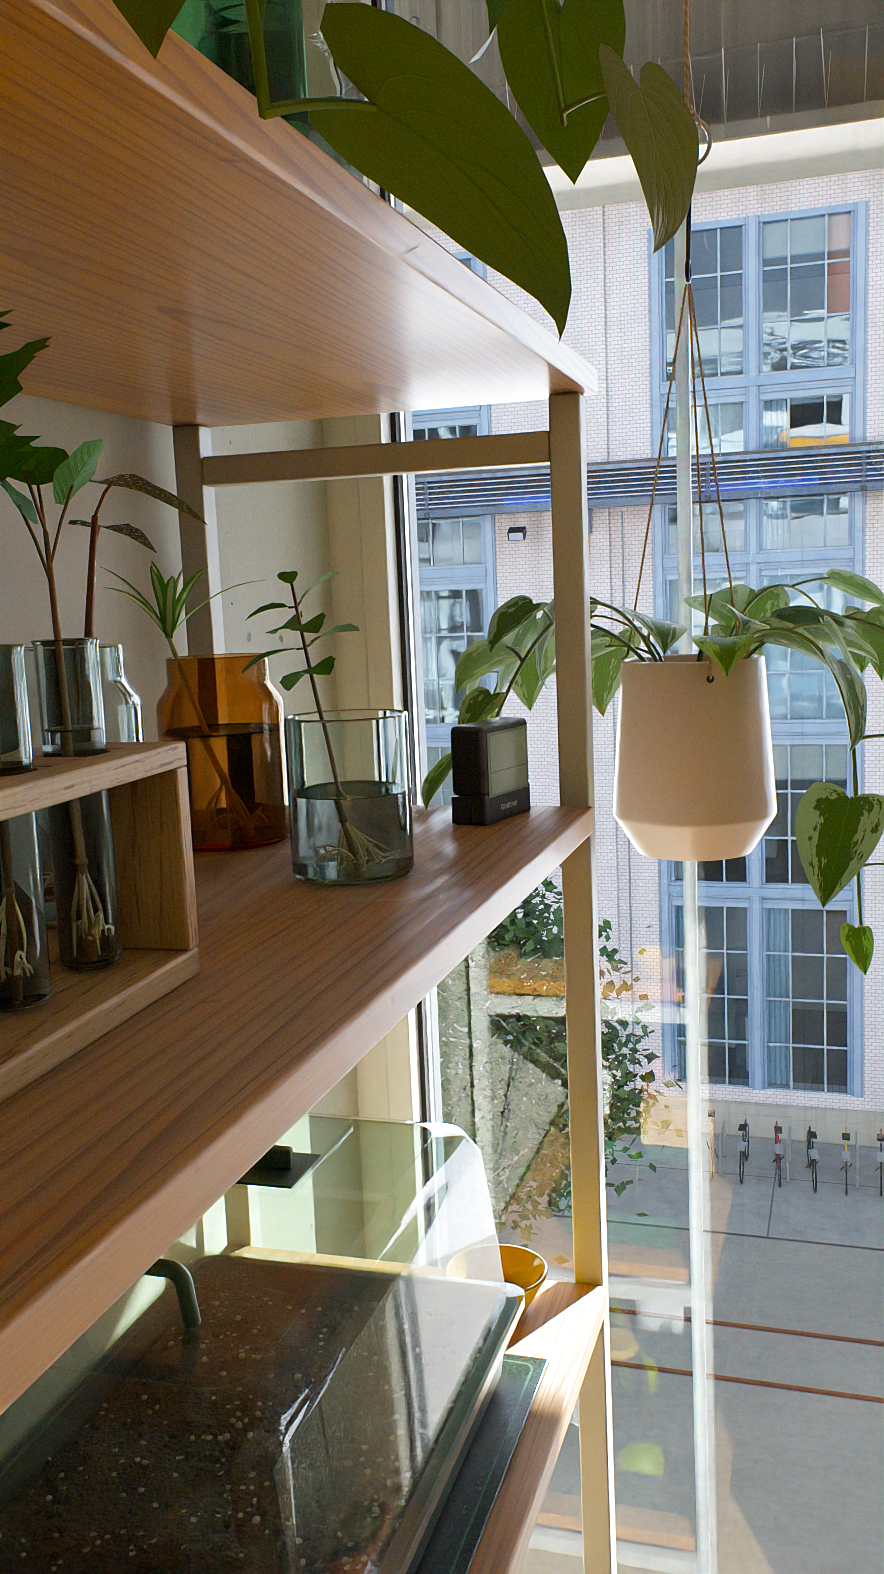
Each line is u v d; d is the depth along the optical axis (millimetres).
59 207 448
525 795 932
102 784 485
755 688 1098
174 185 429
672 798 1092
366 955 582
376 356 747
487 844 823
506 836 847
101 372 764
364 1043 508
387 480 1326
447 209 243
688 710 1083
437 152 232
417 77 220
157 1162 376
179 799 545
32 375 766
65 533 896
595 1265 1004
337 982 543
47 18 306
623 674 1129
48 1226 341
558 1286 1004
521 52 484
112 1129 401
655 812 1101
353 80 227
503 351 749
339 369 785
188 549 1015
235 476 998
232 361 745
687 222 1090
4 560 832
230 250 510
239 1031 487
